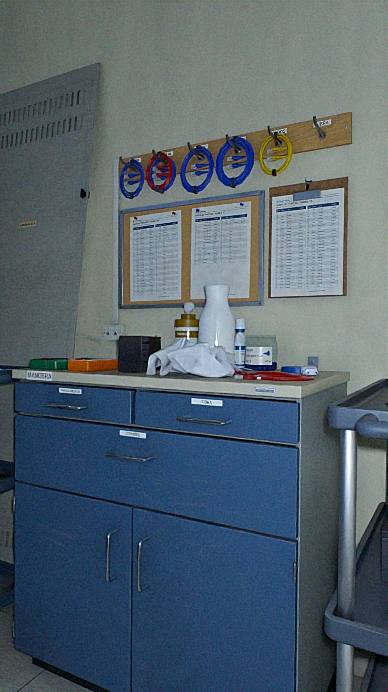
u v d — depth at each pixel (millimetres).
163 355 1153
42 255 1782
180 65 1616
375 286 1332
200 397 1061
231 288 1525
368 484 1347
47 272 1760
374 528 1109
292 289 1421
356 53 1349
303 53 1419
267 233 1478
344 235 1351
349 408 716
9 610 1667
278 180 1460
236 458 1022
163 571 1112
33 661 1395
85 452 1218
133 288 1703
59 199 1772
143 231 1681
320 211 1381
